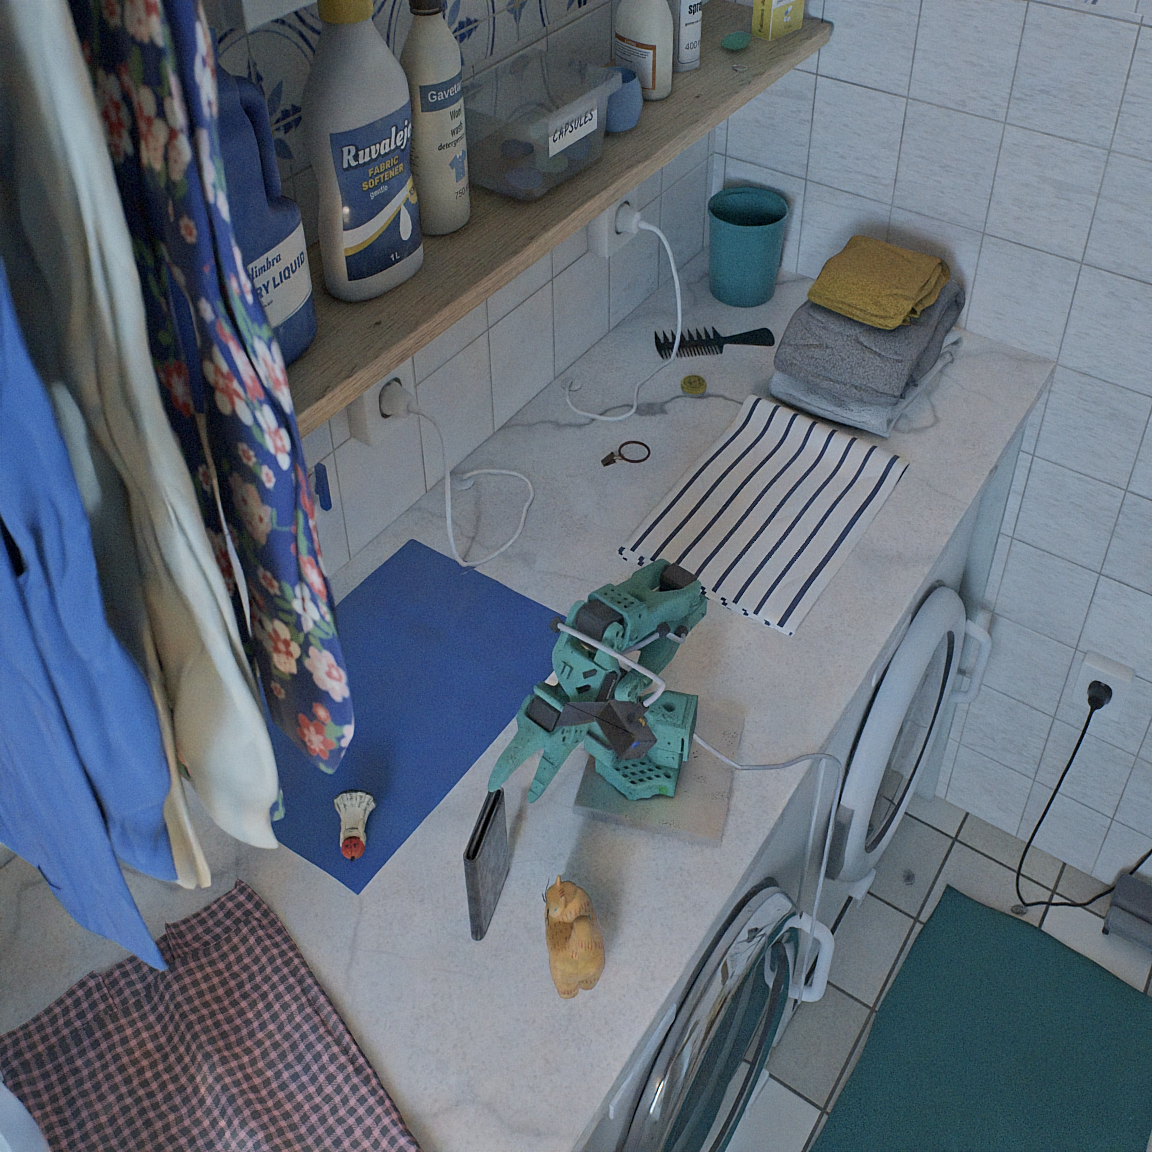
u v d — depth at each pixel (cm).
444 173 121.8
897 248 169.8
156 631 64.7
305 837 118.2
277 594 66.3
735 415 169.5
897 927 216.8
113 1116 97.2
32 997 105.8
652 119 147.3
